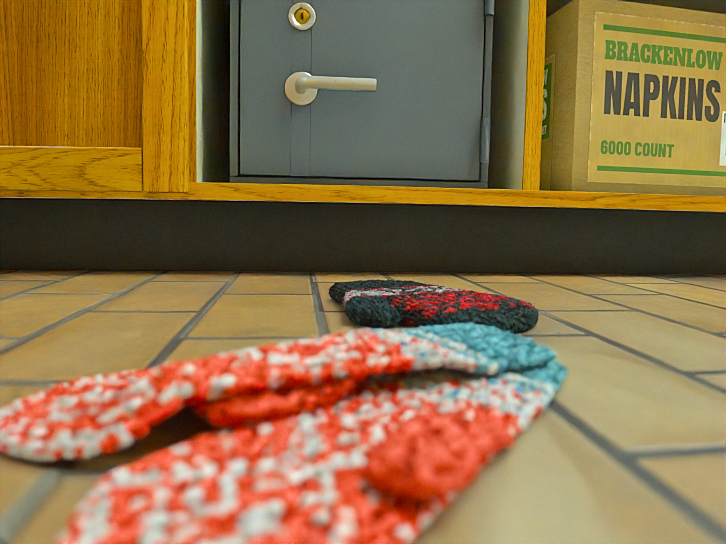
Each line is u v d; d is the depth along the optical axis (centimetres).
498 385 26.4
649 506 17.3
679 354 36.6
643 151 87.3
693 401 27.2
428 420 19.4
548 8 121.7
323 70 75.1
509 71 82.2
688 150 88.6
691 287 71.6
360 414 22.8
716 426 23.9
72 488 17.7
